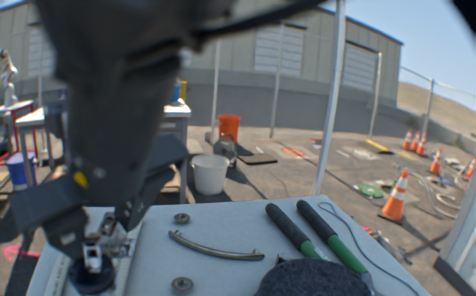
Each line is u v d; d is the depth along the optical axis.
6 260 1.147
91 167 0.129
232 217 0.490
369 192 2.526
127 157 0.130
